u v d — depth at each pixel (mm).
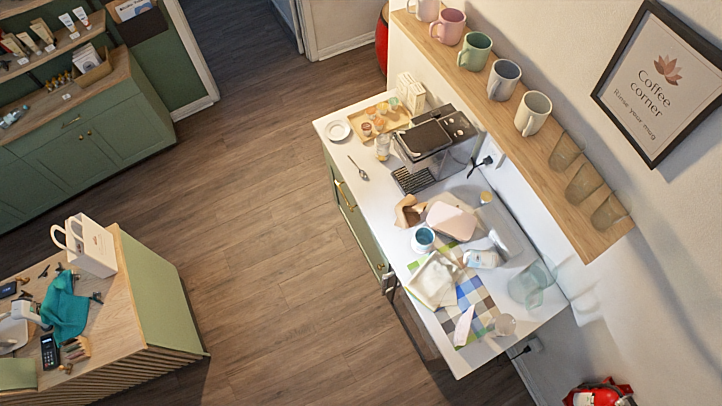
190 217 2471
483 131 1399
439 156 1316
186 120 2866
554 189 892
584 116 884
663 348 849
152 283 1760
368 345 2079
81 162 2295
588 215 856
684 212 673
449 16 1109
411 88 1570
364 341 2090
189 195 2550
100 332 1382
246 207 2498
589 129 886
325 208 2483
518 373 1961
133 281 1559
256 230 2420
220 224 2444
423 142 1277
